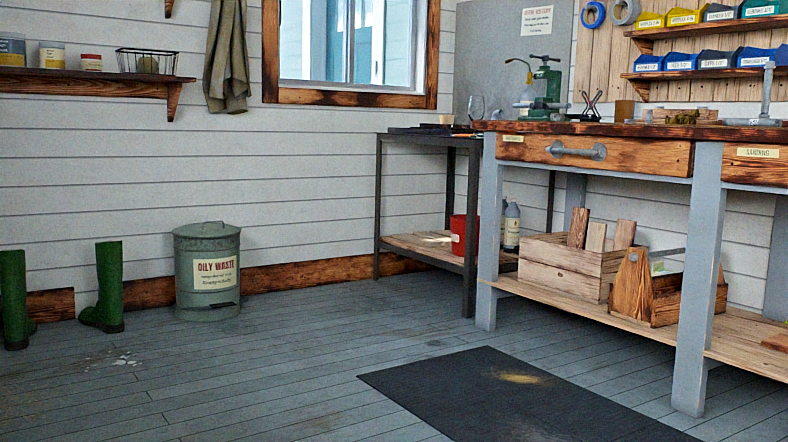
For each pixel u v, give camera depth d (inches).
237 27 111.46
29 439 67.95
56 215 104.01
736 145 70.30
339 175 132.49
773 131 66.30
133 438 68.77
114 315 100.27
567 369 91.48
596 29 111.74
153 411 75.09
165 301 115.35
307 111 126.42
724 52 92.78
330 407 77.42
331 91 127.94
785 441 72.16
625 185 109.80
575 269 96.48
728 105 94.46
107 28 104.38
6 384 81.29
